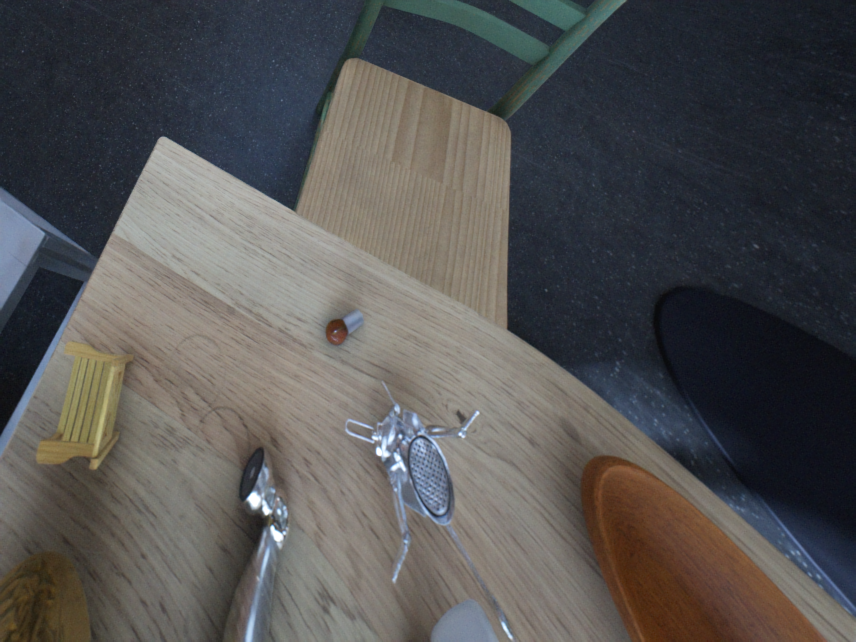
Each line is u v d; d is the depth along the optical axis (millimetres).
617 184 1349
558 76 1498
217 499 452
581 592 464
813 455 1151
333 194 866
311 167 887
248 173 1316
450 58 1510
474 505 467
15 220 676
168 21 1521
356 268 549
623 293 1229
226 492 454
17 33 1477
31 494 454
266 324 519
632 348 1184
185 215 567
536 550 466
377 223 847
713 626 469
